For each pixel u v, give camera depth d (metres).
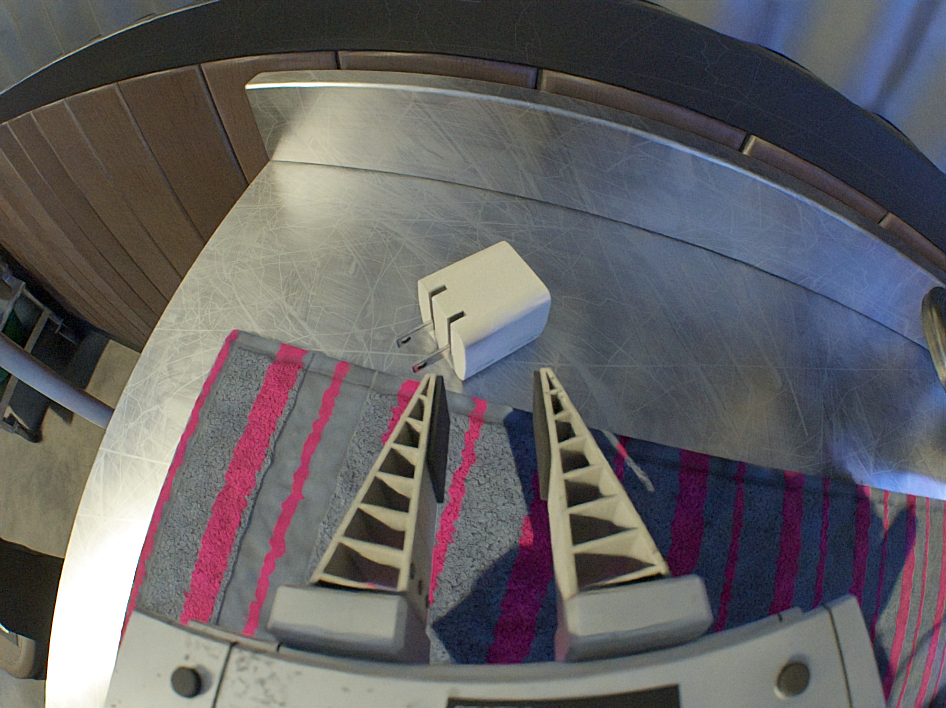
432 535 0.103
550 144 0.186
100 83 0.205
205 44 0.179
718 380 0.174
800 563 0.128
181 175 0.299
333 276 0.197
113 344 1.125
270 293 0.193
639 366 0.177
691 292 0.197
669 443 0.161
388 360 0.177
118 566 0.127
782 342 0.184
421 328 0.165
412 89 0.178
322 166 0.236
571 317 0.188
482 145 0.198
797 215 0.164
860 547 0.127
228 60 0.192
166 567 0.127
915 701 0.069
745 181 0.163
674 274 0.202
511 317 0.149
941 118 0.086
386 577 0.089
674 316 0.190
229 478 0.147
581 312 0.189
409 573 0.076
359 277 0.197
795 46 0.116
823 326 0.190
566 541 0.078
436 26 0.160
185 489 0.144
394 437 0.107
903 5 0.057
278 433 0.157
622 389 0.172
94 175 0.321
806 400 0.169
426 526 0.096
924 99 0.089
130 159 0.289
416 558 0.083
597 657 0.060
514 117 0.178
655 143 0.166
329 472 0.151
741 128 0.157
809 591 0.121
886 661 0.092
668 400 0.170
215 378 0.167
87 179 0.330
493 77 0.180
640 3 0.127
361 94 0.185
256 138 0.249
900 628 0.099
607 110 0.171
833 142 0.135
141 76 0.204
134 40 0.172
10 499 0.820
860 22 0.081
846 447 0.156
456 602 0.130
